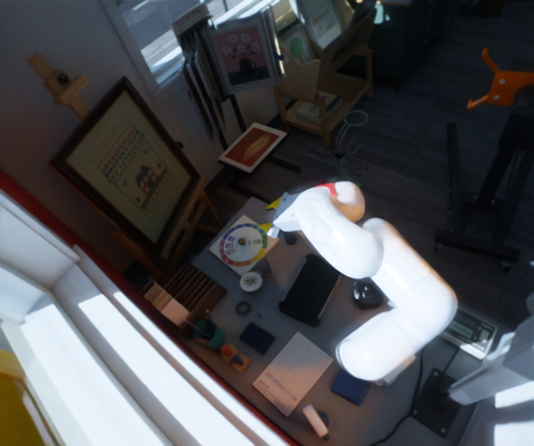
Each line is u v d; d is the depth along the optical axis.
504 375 0.442
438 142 2.357
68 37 1.362
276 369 0.974
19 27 1.217
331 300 1.064
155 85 1.790
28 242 0.670
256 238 1.246
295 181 2.456
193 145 2.227
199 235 2.380
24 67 1.285
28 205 1.019
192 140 2.202
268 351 1.018
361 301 0.991
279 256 1.200
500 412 0.640
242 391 0.965
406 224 2.047
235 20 1.736
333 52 2.040
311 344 0.993
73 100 1.157
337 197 0.542
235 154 2.269
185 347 1.096
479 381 0.515
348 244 0.485
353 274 0.496
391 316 0.539
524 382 0.419
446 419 0.793
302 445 0.926
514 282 1.684
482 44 2.913
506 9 3.156
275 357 1.002
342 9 2.355
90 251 1.582
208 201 2.008
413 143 2.405
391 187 2.230
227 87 2.010
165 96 1.877
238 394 0.983
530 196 1.940
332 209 0.512
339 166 2.131
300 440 0.855
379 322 0.545
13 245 0.646
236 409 0.531
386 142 2.471
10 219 0.621
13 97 1.300
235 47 1.794
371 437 0.819
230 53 1.824
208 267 1.243
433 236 1.957
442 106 2.558
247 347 1.040
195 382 0.571
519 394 0.597
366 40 2.433
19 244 0.655
